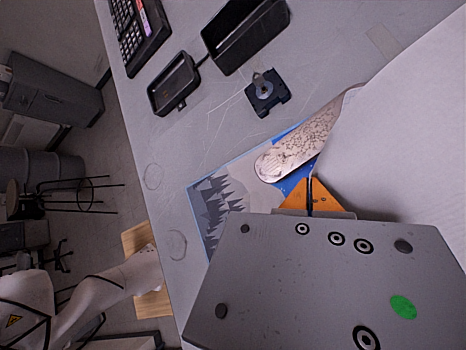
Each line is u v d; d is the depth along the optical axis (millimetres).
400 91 153
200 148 323
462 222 141
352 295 69
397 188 164
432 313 59
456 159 143
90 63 2065
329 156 161
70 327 384
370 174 169
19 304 335
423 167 154
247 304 78
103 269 2150
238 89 290
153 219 376
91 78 2223
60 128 2734
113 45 493
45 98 1840
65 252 2692
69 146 2811
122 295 497
